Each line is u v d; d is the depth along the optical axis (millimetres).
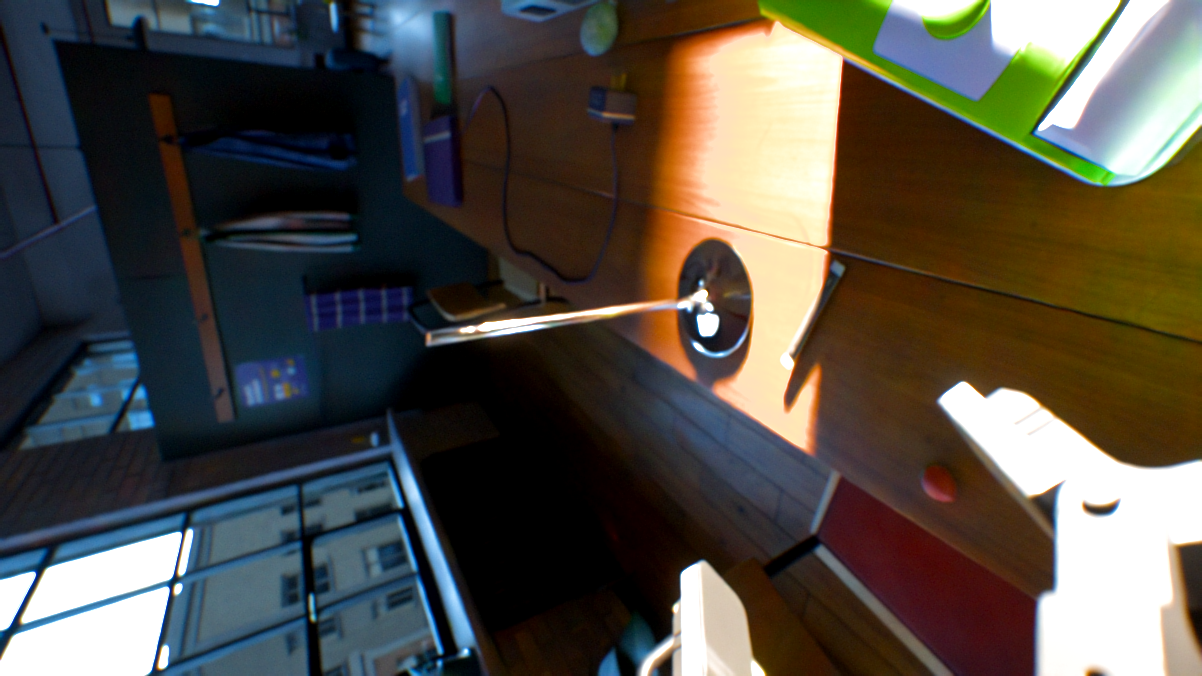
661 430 1995
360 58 5366
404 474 2849
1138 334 304
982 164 362
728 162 567
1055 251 333
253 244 2660
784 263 519
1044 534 357
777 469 1506
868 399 458
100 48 2268
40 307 4473
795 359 522
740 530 1679
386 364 3383
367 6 6333
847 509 798
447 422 3527
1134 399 309
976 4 252
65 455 2940
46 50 5377
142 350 2672
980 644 653
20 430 3301
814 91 467
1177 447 296
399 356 3413
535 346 2996
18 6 4893
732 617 145
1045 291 340
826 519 837
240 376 2948
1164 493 79
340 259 3043
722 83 561
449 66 1384
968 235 374
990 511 384
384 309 3157
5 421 3221
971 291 377
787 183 504
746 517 1644
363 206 3023
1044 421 102
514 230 1137
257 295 2873
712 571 152
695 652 125
